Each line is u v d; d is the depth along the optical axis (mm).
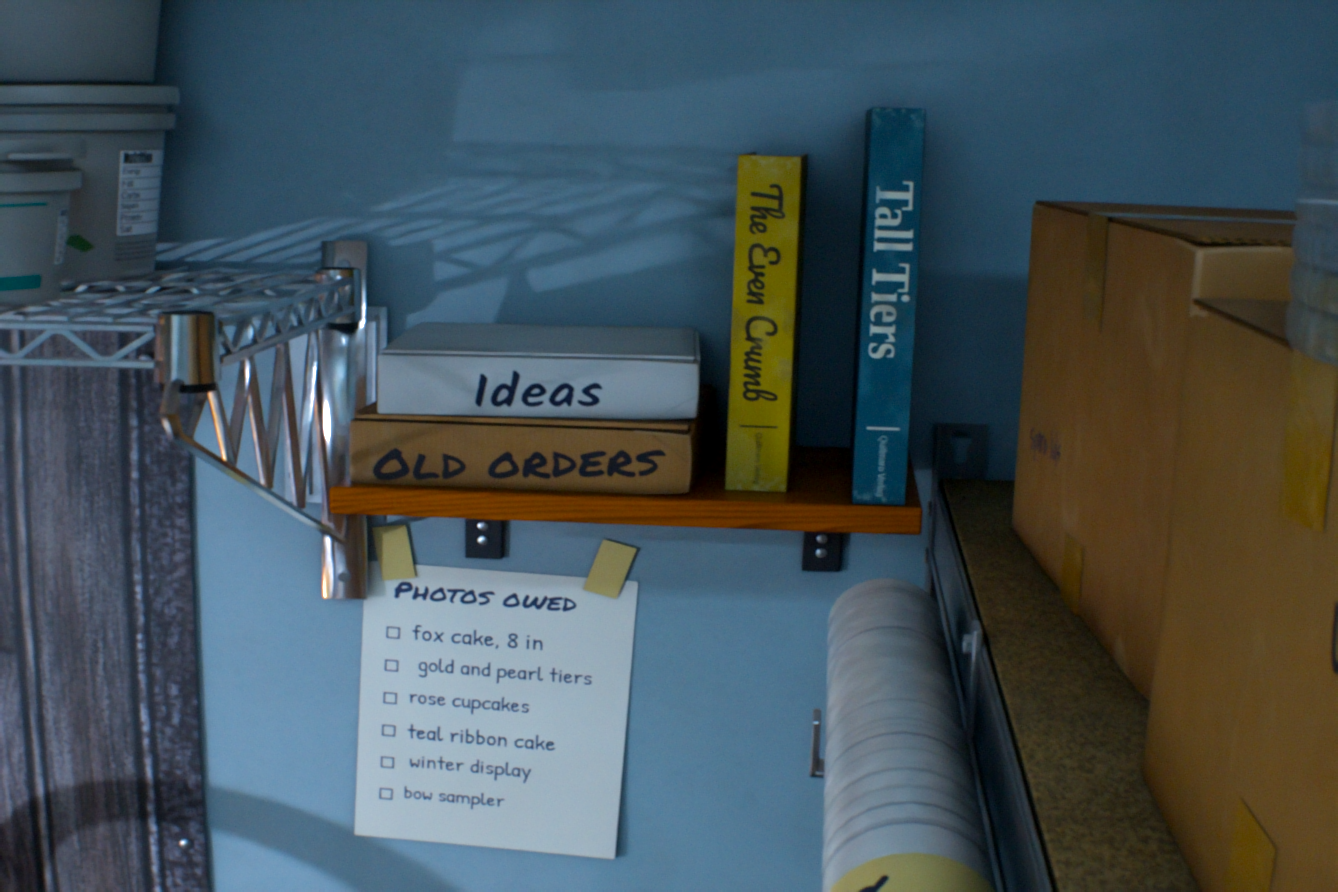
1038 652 898
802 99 1325
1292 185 1313
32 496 1422
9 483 1421
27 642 1448
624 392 1177
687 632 1412
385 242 1367
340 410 1384
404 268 1370
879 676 909
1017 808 704
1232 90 1302
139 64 1233
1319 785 478
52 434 1411
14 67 1182
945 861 674
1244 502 582
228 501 1416
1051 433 1055
